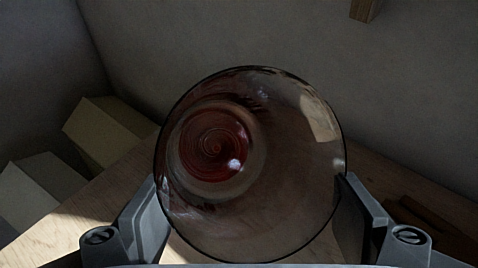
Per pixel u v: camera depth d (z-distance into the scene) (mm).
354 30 431
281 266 77
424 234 98
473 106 391
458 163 451
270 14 508
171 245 434
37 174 926
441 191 481
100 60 1111
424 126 450
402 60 413
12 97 938
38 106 1014
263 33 542
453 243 409
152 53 837
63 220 462
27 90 963
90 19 960
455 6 341
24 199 880
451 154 449
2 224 1117
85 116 1004
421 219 446
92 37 1034
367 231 106
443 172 476
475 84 375
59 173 951
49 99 1032
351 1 370
